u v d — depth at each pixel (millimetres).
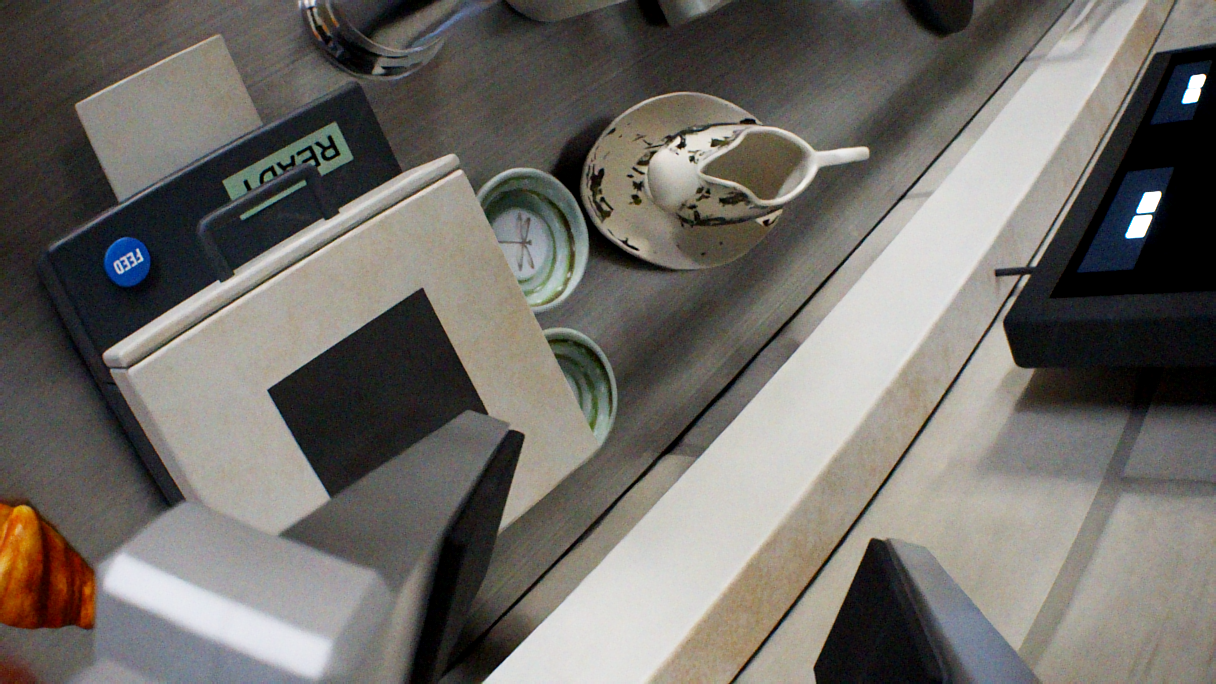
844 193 868
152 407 355
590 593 511
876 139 906
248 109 462
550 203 640
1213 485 404
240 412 379
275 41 527
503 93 632
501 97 631
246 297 383
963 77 1031
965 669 76
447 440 97
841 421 539
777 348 786
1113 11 981
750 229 758
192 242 418
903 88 944
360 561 65
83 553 450
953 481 523
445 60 603
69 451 448
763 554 477
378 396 420
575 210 641
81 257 382
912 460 561
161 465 413
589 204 648
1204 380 469
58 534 428
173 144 436
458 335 448
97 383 460
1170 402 472
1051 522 451
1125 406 493
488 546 105
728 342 763
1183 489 415
